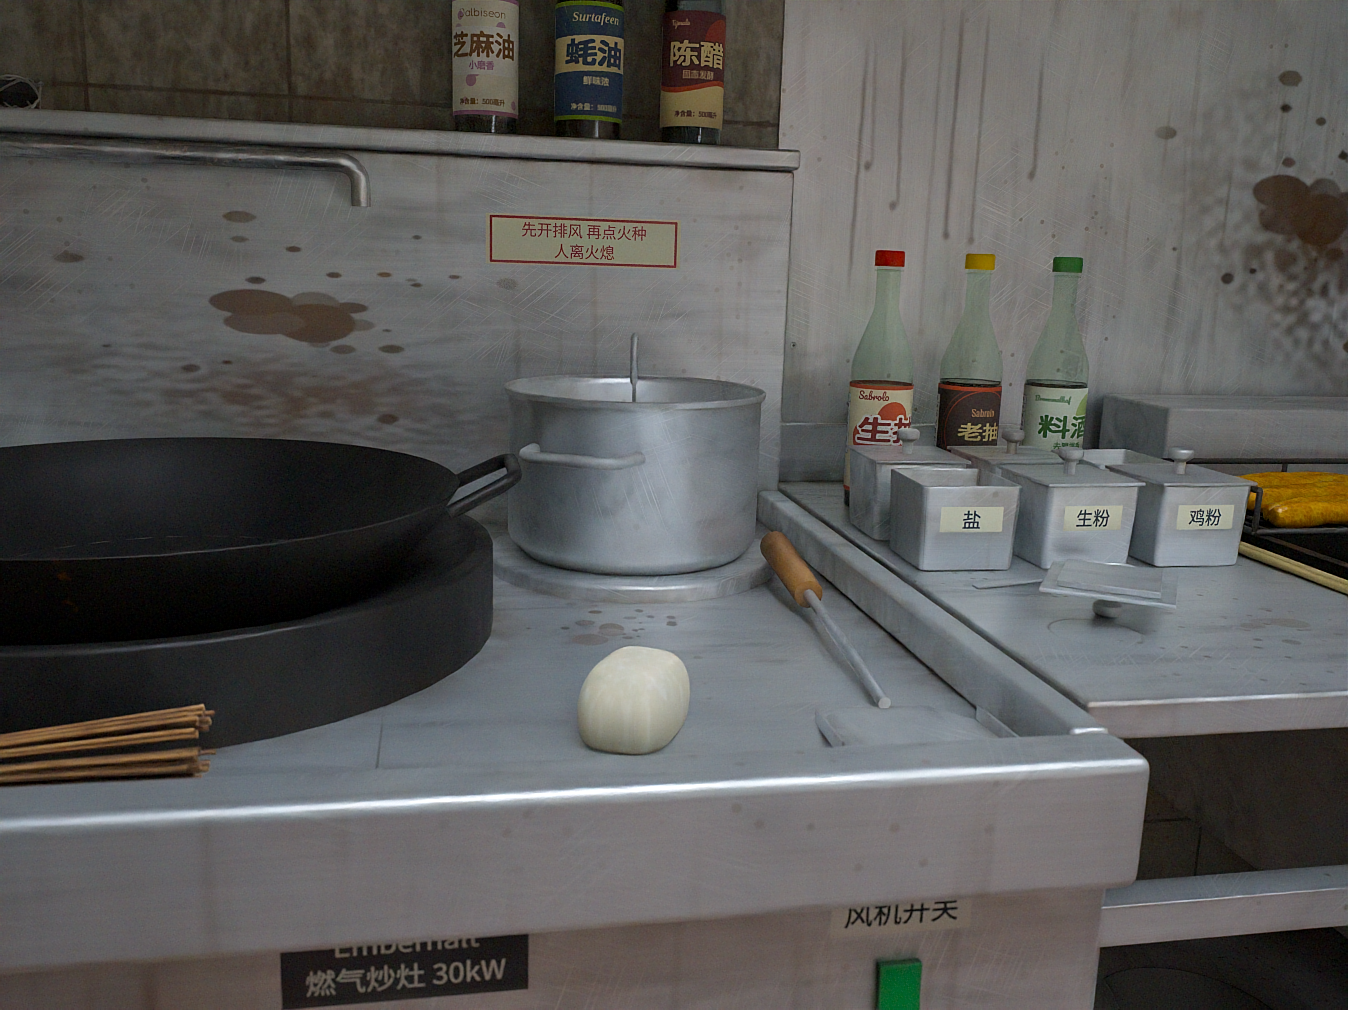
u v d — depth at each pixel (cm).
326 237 115.7
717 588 99.9
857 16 133.7
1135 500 103.1
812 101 134.7
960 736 70.2
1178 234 146.7
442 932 55.1
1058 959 66.1
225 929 53.0
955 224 140.9
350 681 71.3
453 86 119.7
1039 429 126.4
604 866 56.0
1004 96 138.9
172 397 116.0
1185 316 149.2
